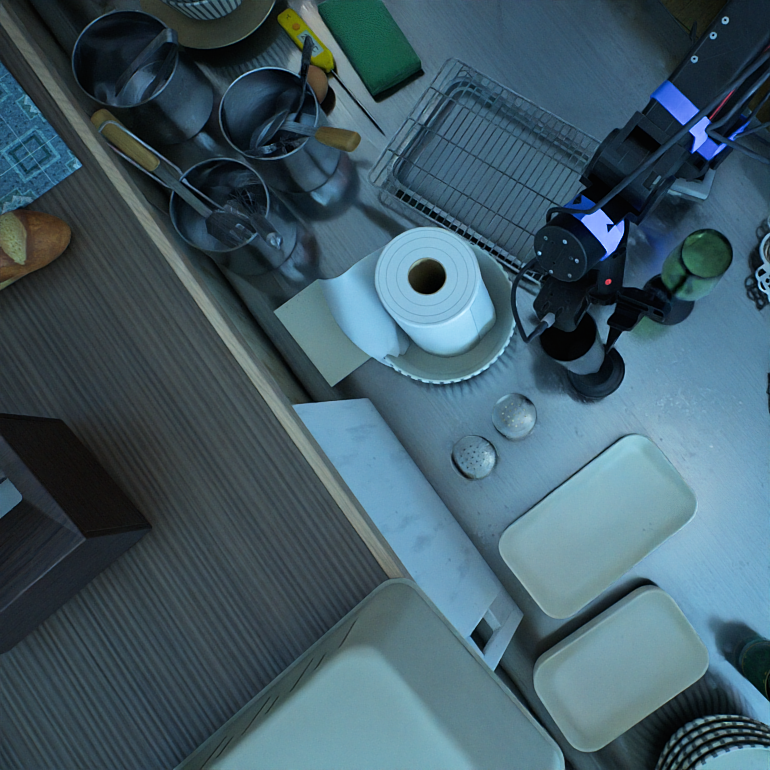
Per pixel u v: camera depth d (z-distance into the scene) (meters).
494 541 0.978
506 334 0.934
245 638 0.654
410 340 0.988
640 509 0.974
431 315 0.774
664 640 0.925
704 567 0.973
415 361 0.976
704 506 0.983
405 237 0.785
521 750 0.576
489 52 1.065
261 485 0.671
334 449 0.803
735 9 0.632
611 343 0.861
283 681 0.615
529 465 0.990
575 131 1.049
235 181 0.990
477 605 0.855
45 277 0.696
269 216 0.920
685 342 1.011
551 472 0.989
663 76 1.059
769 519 0.980
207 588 0.660
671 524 0.965
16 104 0.713
